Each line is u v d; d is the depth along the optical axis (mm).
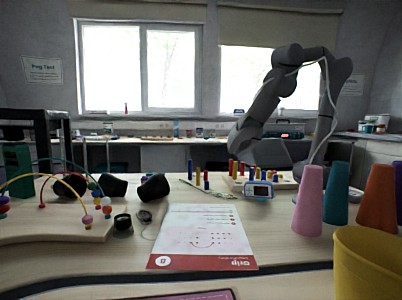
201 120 2628
